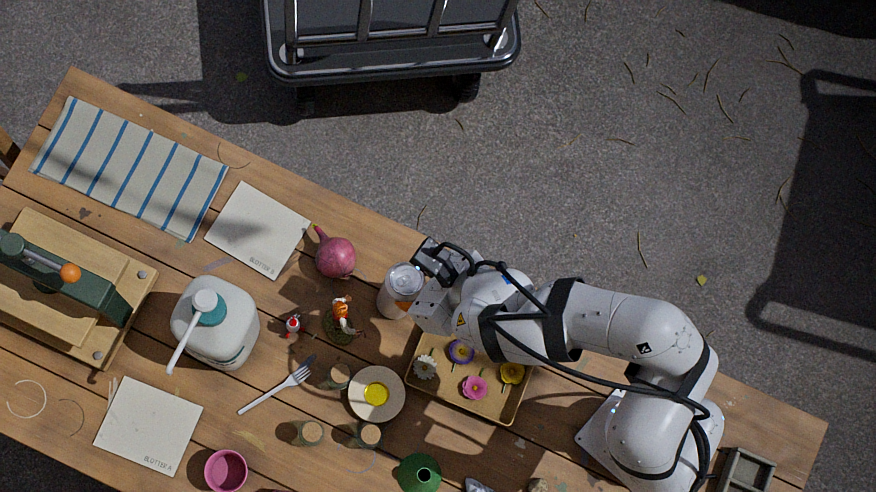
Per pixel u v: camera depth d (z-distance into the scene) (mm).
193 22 2373
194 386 1394
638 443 953
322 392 1397
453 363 1408
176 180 1452
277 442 1381
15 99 2321
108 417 1376
